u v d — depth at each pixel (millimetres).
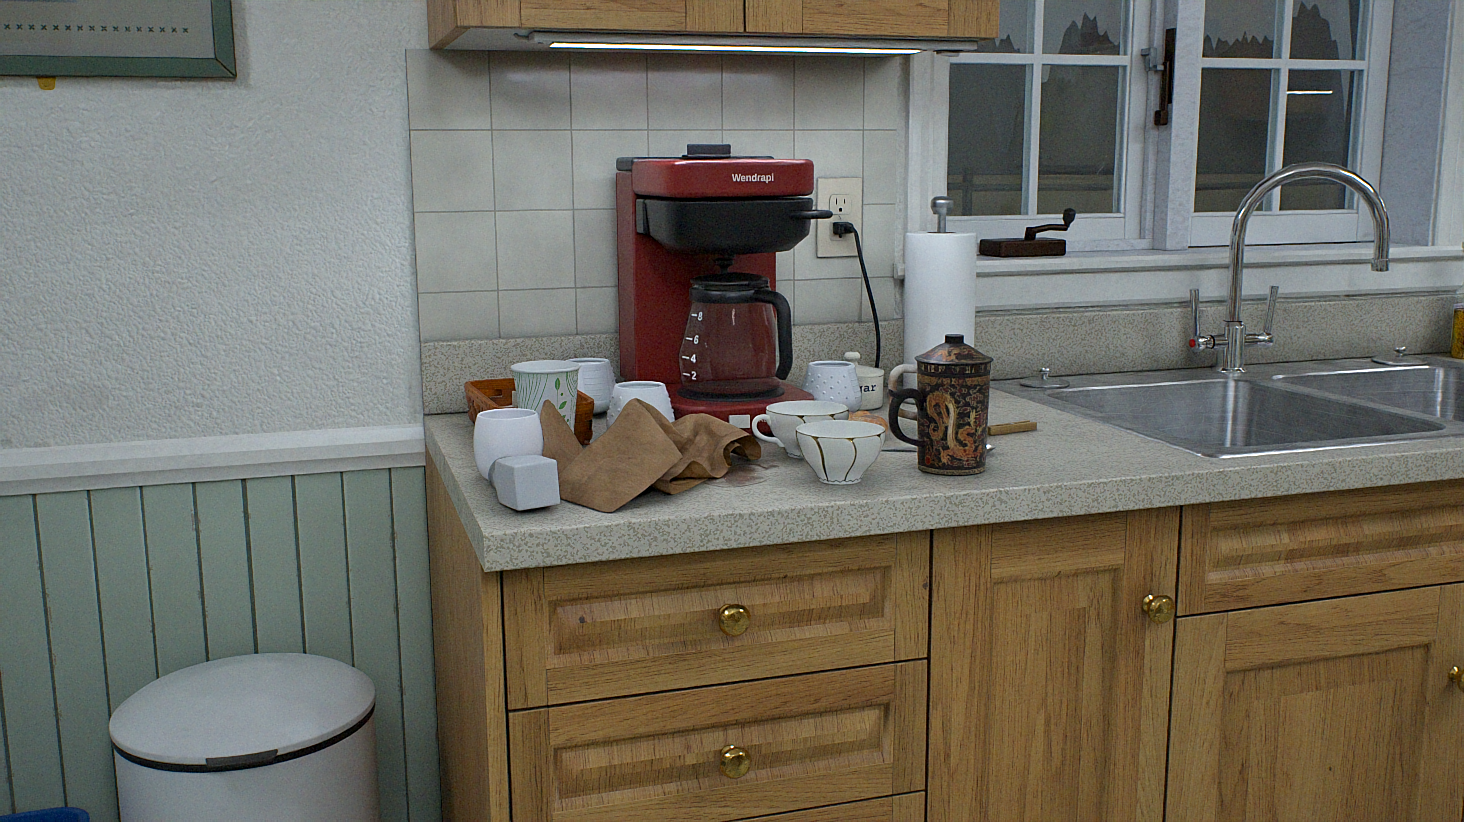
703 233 1622
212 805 1541
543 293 1881
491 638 1324
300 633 1870
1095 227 2275
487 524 1295
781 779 1449
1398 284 2322
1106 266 2128
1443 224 2332
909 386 1938
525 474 1321
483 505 1366
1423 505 1656
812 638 1432
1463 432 1673
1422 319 2339
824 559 1420
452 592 1604
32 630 1764
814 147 1964
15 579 1747
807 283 1997
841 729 1463
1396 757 1715
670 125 1894
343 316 1813
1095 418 1780
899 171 2020
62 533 1754
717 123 1914
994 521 1428
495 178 1834
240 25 1714
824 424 1499
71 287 1707
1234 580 1587
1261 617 1608
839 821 1480
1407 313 2327
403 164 1803
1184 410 2081
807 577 1426
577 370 1553
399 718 1932
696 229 1622
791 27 1598
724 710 1415
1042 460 1552
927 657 1488
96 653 1792
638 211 1745
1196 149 2312
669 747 1408
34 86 1656
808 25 1604
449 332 1851
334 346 1816
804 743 1451
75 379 1727
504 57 1810
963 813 1527
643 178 1706
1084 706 1555
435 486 1742
